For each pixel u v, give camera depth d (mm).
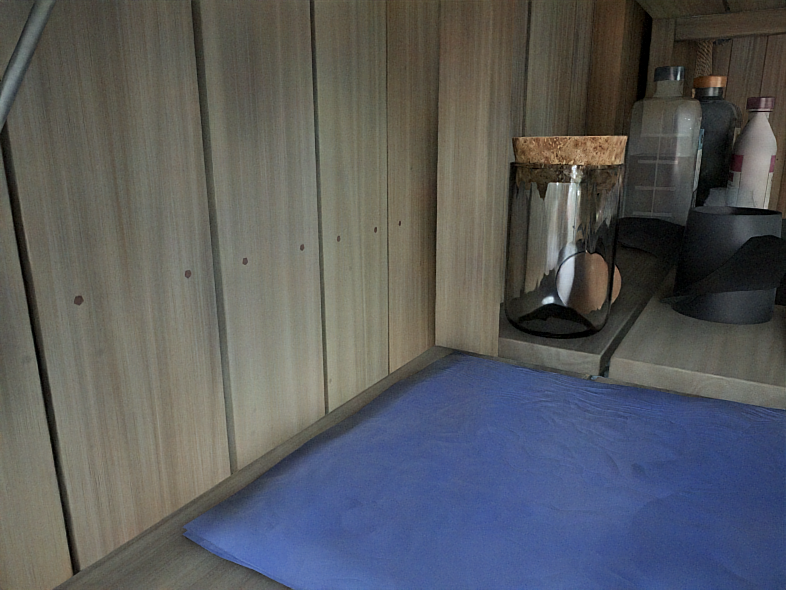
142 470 340
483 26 443
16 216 268
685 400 394
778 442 334
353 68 457
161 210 328
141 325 327
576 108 1015
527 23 771
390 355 568
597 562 246
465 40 452
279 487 298
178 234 340
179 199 337
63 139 277
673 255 672
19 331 270
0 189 256
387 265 544
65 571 306
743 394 449
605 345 522
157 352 338
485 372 445
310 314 451
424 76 555
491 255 500
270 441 430
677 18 1216
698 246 588
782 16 1127
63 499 306
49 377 286
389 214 533
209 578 248
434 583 237
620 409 388
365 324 519
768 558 241
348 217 476
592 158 488
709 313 587
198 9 331
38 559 292
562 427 362
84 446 307
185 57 329
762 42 1935
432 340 643
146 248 323
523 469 317
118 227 307
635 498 290
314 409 471
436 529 269
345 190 468
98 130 291
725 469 312
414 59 535
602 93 1063
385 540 261
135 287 320
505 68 473
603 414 381
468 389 418
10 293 265
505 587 234
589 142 481
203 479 381
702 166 1091
